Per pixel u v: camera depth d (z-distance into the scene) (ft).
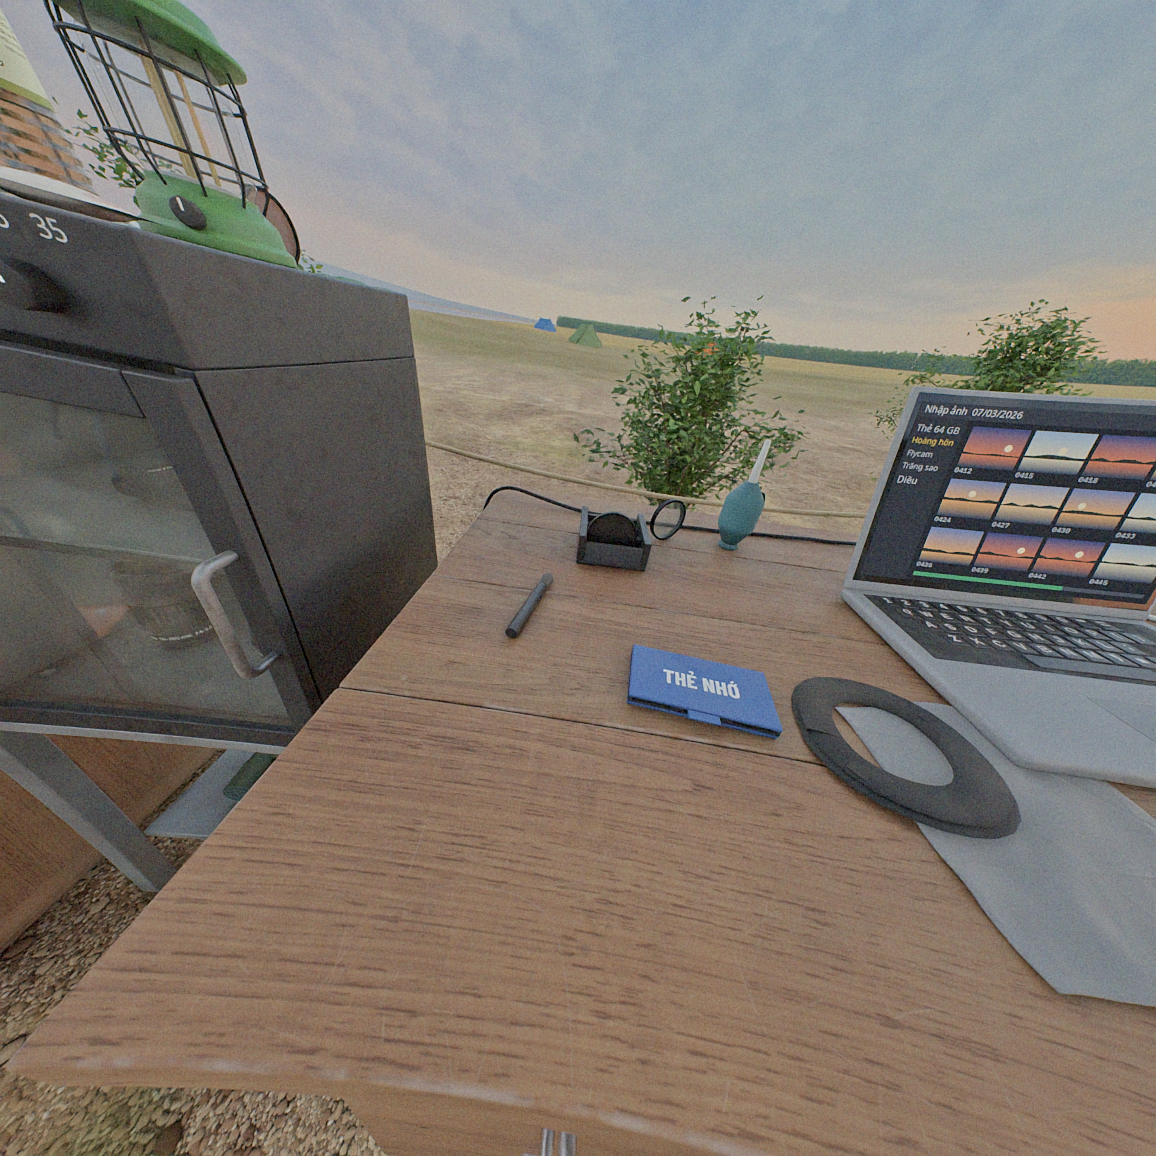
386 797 0.799
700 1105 0.551
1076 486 1.564
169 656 2.020
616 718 1.019
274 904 0.659
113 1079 0.574
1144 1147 0.606
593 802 0.834
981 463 1.536
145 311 0.935
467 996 0.596
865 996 0.658
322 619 1.556
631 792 0.862
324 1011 0.576
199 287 0.987
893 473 1.541
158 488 1.557
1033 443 1.521
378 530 1.845
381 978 0.603
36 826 2.472
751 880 0.757
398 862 0.714
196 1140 2.055
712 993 0.630
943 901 0.784
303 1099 2.137
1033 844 0.900
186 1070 0.543
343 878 0.690
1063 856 0.885
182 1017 0.569
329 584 1.562
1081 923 0.787
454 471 10.112
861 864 0.811
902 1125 0.571
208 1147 2.043
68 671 1.908
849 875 0.791
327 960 0.613
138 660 1.985
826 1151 0.543
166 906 0.653
